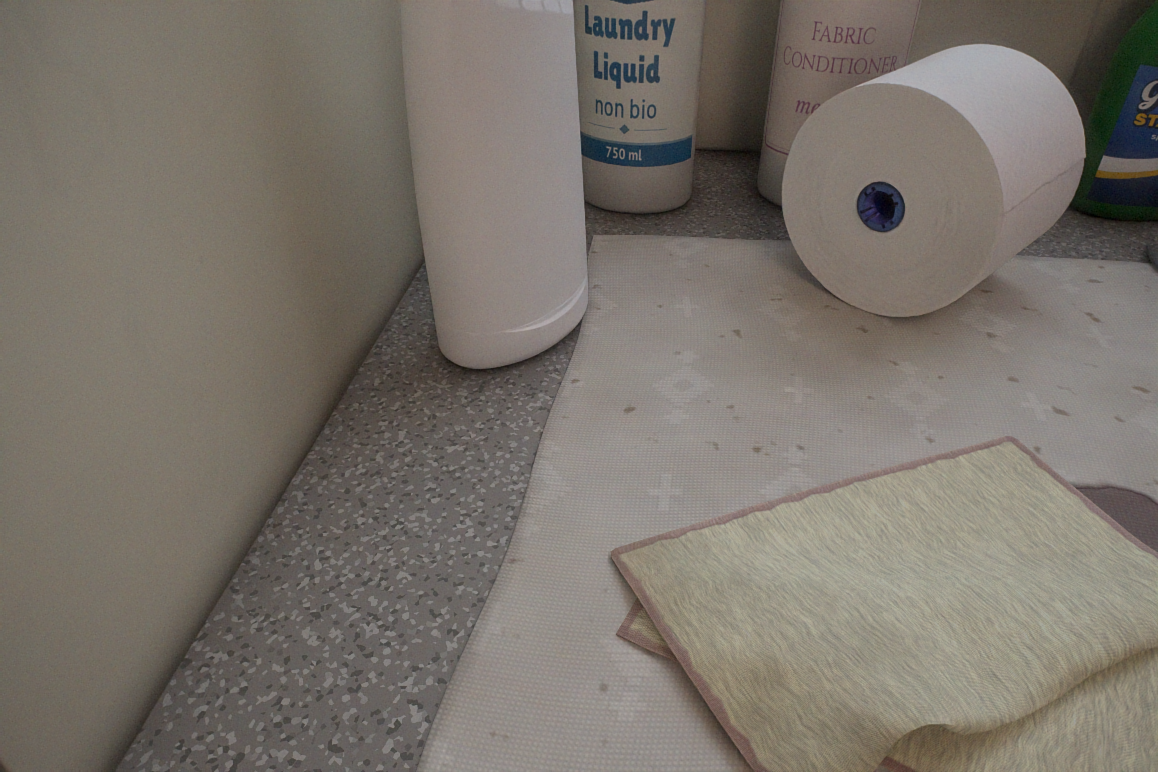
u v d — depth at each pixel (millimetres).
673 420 381
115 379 245
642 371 412
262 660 282
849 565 305
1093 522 325
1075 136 416
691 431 375
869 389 399
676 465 357
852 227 438
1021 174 382
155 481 268
